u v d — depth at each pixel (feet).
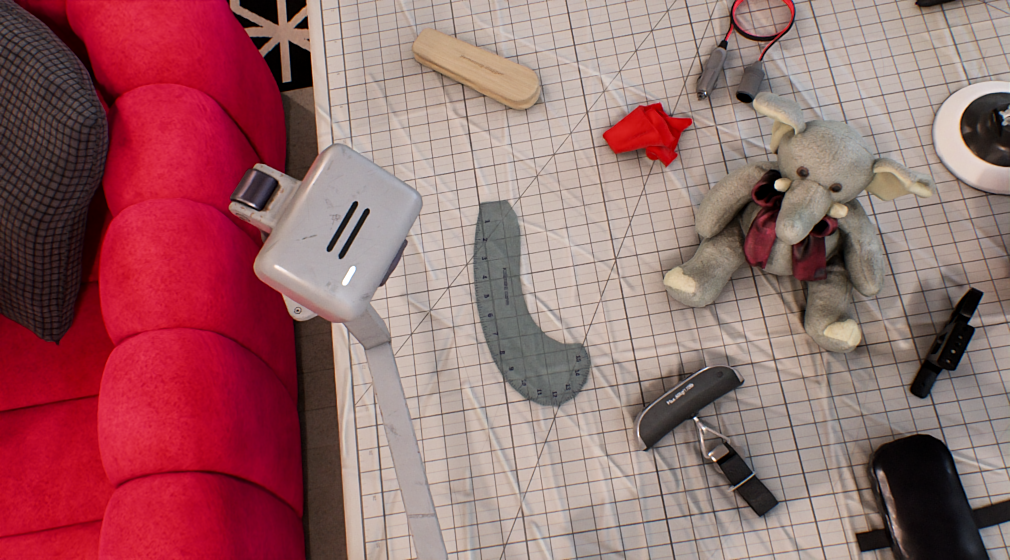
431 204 4.146
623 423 3.725
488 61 4.261
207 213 5.487
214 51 5.926
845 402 3.664
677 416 3.617
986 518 3.459
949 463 3.448
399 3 4.534
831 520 3.522
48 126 5.314
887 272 3.824
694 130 4.135
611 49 4.322
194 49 5.810
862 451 3.595
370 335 2.798
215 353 5.197
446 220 4.112
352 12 4.544
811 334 3.686
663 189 4.053
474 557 3.610
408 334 3.948
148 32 5.736
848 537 3.496
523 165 4.165
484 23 4.444
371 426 3.828
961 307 3.679
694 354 3.790
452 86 4.344
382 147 4.271
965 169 3.898
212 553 4.797
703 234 3.778
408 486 2.727
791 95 4.143
